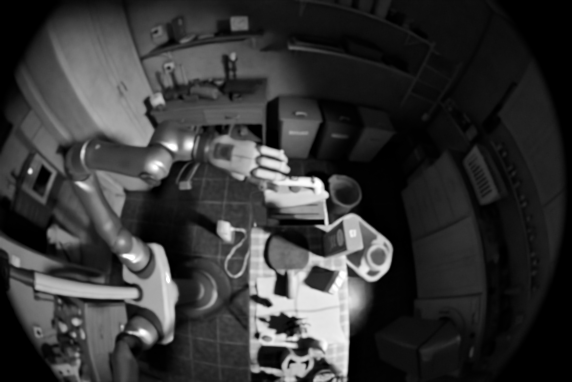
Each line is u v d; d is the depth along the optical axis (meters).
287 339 0.485
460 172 0.893
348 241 0.460
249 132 1.660
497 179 0.695
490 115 0.712
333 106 1.551
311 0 0.637
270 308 0.540
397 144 2.125
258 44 1.118
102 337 0.470
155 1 0.589
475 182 0.805
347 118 1.436
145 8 0.608
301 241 0.651
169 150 0.308
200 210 1.604
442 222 1.077
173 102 1.218
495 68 0.460
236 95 1.227
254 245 0.646
